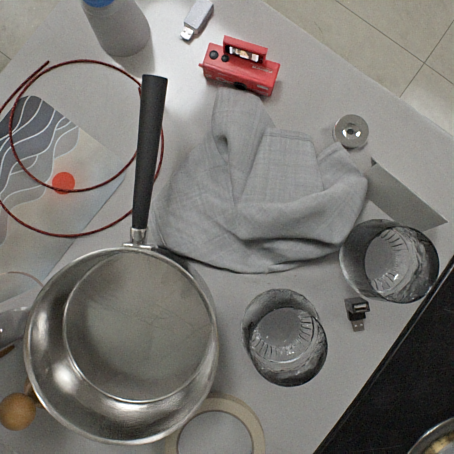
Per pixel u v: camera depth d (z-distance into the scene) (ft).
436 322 1.477
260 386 1.479
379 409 1.447
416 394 1.452
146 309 1.491
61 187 1.540
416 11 4.541
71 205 1.533
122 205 1.540
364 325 1.501
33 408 1.216
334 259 1.523
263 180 1.463
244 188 1.486
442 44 4.505
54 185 1.540
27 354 1.221
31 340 1.237
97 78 1.586
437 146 1.565
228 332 1.497
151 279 1.501
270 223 1.369
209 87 1.585
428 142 1.567
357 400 1.458
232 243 1.517
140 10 1.502
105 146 1.561
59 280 1.265
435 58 4.489
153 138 1.238
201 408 1.423
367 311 1.413
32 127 1.561
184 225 1.489
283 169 1.484
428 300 1.489
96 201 1.535
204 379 1.291
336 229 1.367
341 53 4.490
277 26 1.609
